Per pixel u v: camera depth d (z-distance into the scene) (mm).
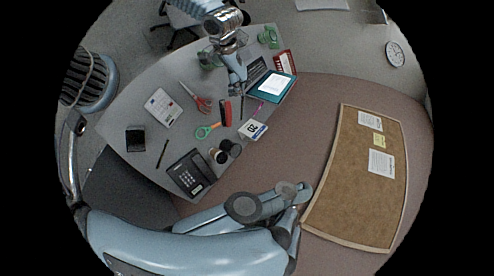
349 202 329
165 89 390
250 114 784
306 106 871
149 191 556
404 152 223
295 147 672
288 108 939
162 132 428
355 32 470
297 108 897
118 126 278
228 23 153
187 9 124
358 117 567
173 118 434
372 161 365
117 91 574
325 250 245
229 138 708
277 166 639
